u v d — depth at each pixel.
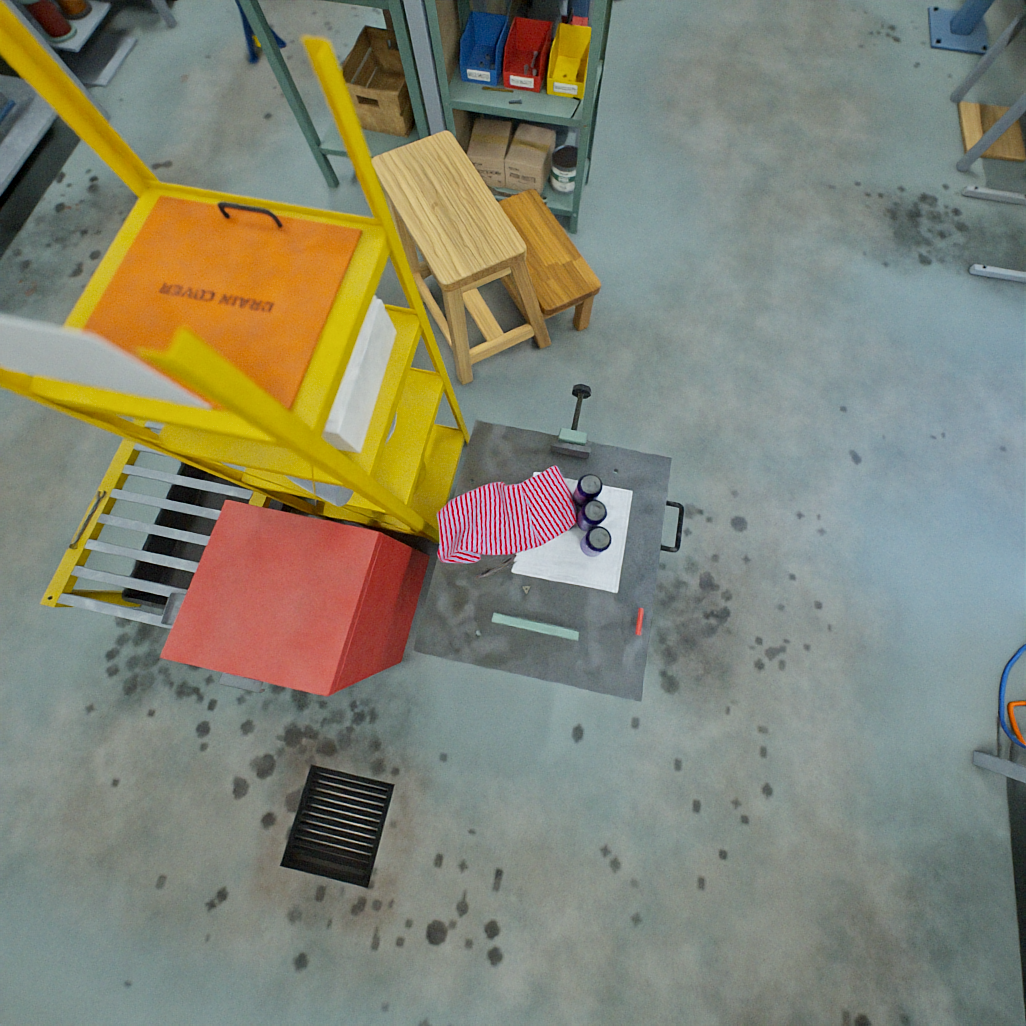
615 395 1.826
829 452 1.758
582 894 1.347
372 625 1.166
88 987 1.280
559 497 1.067
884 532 1.667
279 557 1.058
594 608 1.008
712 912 1.335
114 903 1.336
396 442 1.207
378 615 1.197
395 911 1.333
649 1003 1.274
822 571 1.625
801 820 1.403
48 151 2.196
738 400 1.821
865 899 1.346
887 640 1.558
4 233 2.051
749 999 1.278
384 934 1.317
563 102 1.606
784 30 2.472
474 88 1.625
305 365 0.678
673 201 2.120
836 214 2.101
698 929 1.324
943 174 2.174
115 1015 1.263
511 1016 1.265
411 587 1.468
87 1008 1.267
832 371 1.861
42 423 1.781
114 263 0.740
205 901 1.339
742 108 2.298
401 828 1.393
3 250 2.023
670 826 1.398
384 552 1.145
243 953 1.304
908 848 1.383
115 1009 1.266
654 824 1.399
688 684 1.515
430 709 1.490
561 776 1.436
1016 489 1.717
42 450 1.748
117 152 0.735
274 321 0.700
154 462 1.736
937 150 2.219
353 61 1.892
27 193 2.119
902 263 2.021
